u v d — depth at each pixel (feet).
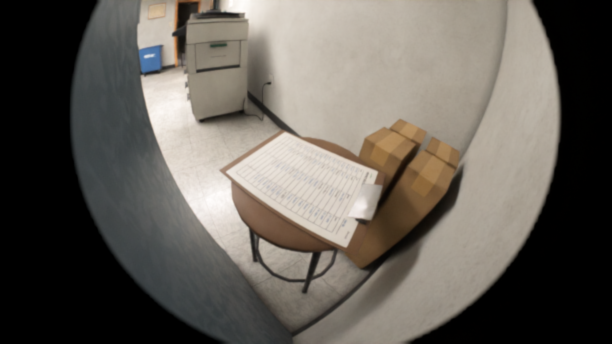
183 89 7.299
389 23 2.188
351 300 1.131
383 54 2.416
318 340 0.450
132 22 0.348
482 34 1.218
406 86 2.258
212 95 4.819
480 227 0.403
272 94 5.407
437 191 1.030
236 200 0.900
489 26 1.100
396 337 0.168
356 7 2.521
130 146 0.337
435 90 1.932
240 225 2.409
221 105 5.174
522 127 0.405
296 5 3.643
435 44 1.770
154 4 7.425
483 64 1.323
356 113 3.081
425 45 1.883
